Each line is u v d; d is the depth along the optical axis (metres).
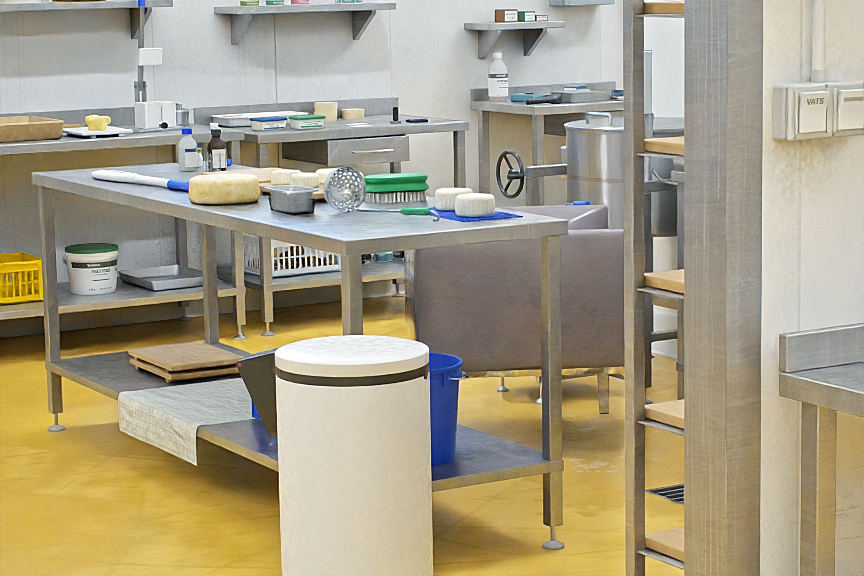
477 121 10.017
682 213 6.910
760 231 3.246
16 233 8.905
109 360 7.018
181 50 9.190
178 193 6.201
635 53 3.908
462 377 5.585
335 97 9.609
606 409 7.140
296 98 9.507
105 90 9.032
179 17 9.166
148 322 9.214
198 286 8.750
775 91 3.217
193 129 8.729
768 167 3.242
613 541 5.571
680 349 6.989
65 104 8.946
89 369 6.865
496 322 6.382
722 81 3.184
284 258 8.987
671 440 6.739
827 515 3.232
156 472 6.439
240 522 5.835
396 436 4.536
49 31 8.870
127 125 8.866
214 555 5.509
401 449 4.549
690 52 3.246
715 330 3.257
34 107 8.877
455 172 9.213
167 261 9.279
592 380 7.738
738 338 3.249
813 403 3.165
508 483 6.218
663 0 8.046
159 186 6.375
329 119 9.359
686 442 3.349
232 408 6.203
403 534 4.578
